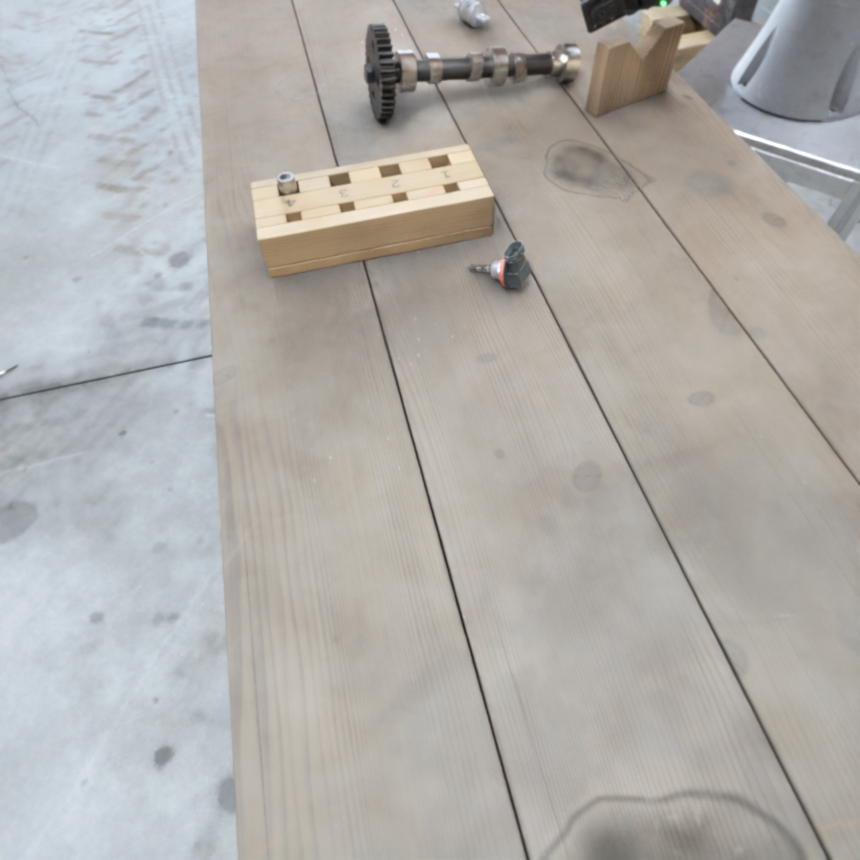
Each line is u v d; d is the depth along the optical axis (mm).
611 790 320
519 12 854
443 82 750
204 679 1119
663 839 307
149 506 1330
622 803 317
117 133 2214
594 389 472
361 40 824
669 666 354
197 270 1767
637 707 343
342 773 330
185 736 1066
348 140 684
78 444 1432
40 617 1198
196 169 2062
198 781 1026
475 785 324
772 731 333
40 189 2031
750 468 427
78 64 2537
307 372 492
